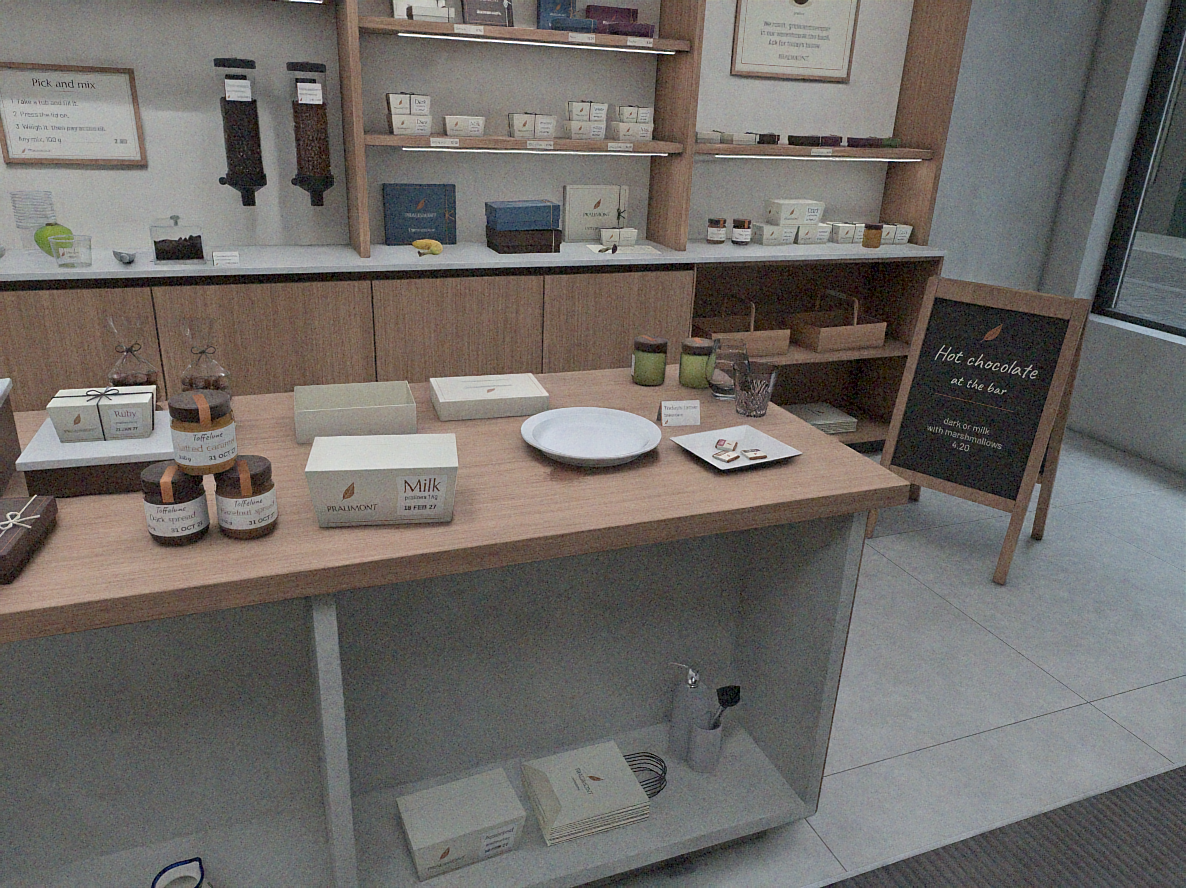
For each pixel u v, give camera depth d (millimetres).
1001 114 3734
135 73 2534
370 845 1504
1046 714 2112
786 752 1676
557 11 2850
